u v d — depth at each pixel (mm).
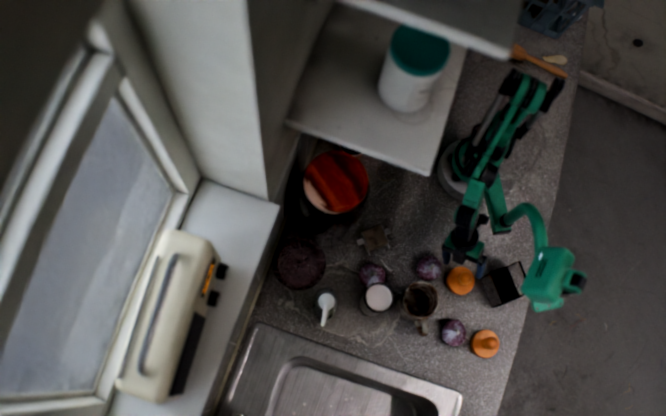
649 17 1955
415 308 1319
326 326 1305
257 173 921
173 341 828
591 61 2359
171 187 987
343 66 928
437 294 1240
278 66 718
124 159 755
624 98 2483
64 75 248
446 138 1438
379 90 910
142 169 834
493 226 1300
